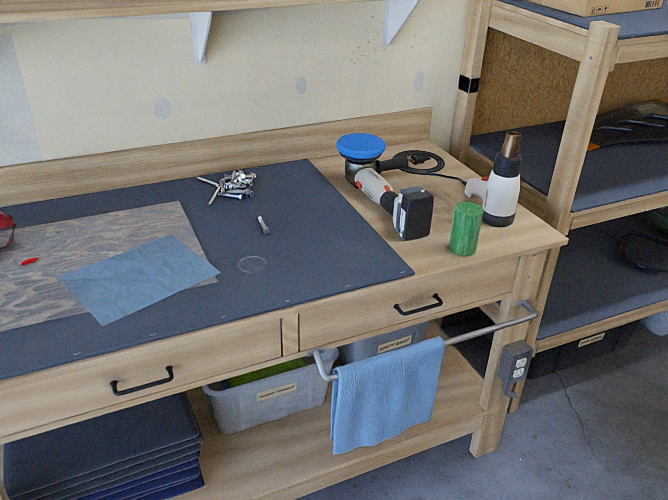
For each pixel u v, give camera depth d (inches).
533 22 68.05
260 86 69.49
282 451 68.63
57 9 50.32
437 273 56.45
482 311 97.56
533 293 66.18
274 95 70.75
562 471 77.87
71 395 47.82
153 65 63.53
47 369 44.69
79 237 58.54
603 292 87.49
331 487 74.89
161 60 63.61
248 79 68.49
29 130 61.78
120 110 64.45
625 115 86.82
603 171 77.08
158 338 47.33
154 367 49.81
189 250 57.16
